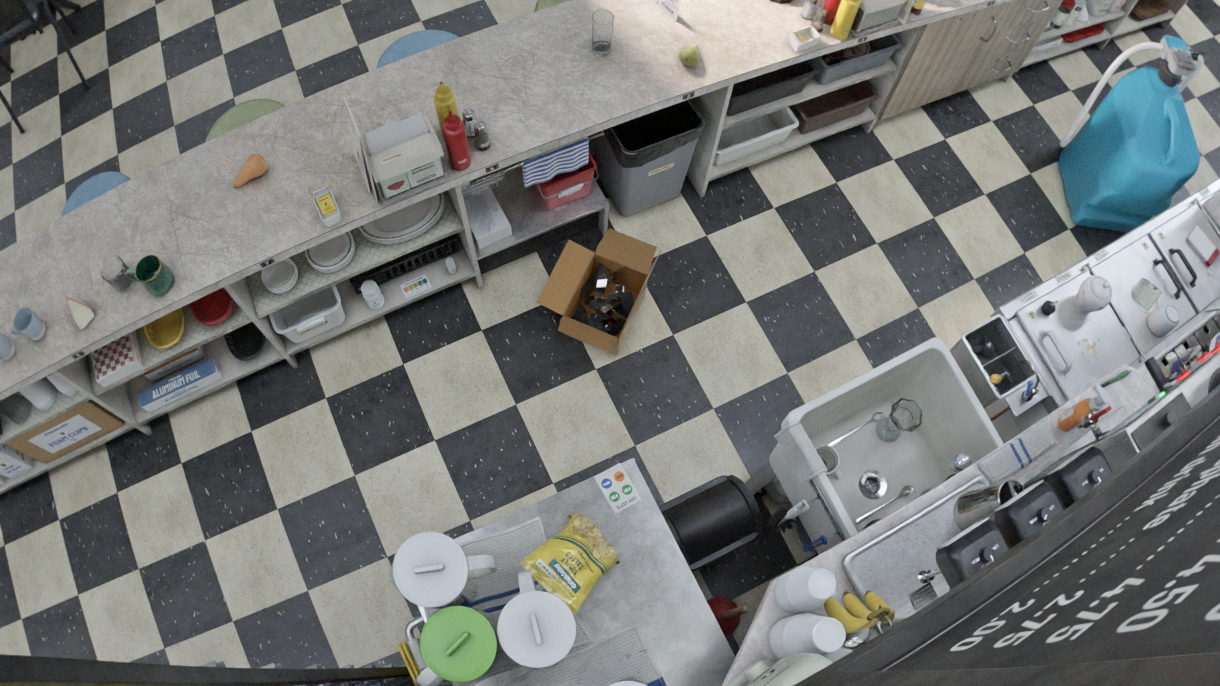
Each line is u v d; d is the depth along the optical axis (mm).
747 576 2621
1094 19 3320
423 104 2356
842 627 1305
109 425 2526
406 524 2641
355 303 2793
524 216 2841
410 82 2387
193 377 2600
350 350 2862
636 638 1760
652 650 1756
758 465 2764
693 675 1737
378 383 2821
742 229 3106
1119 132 2792
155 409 2611
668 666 1743
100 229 2169
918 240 3125
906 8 2506
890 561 1586
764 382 2877
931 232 3142
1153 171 2751
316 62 3357
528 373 2857
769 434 2807
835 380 2890
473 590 1717
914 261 3088
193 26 3448
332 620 2506
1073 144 3169
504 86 2389
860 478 2282
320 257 2480
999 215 3194
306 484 2673
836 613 1471
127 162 3145
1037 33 3089
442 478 2706
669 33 2495
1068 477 1215
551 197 2766
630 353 2899
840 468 2291
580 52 2450
